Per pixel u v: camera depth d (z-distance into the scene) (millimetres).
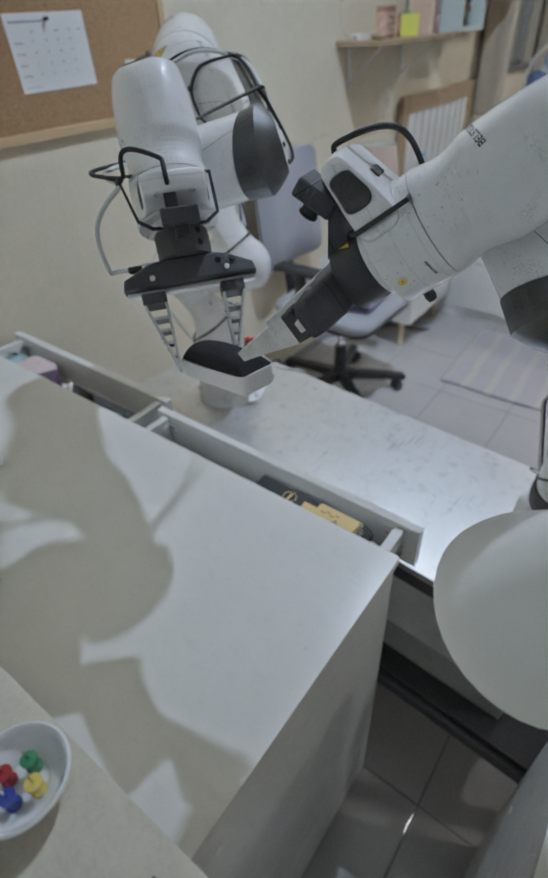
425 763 1228
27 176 1315
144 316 1780
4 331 1407
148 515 843
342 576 739
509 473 1083
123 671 642
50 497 883
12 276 1373
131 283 551
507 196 345
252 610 702
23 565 773
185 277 558
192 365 567
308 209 429
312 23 1933
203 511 846
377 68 2365
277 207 2008
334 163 380
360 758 1151
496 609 281
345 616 690
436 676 1158
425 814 1151
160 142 534
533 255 408
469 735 1081
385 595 774
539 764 743
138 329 1779
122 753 570
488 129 343
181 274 557
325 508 883
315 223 2215
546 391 2385
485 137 343
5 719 317
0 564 776
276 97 1918
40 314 1473
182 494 878
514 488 1048
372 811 1158
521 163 333
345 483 1075
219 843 549
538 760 767
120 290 1663
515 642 273
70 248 1476
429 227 372
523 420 2233
